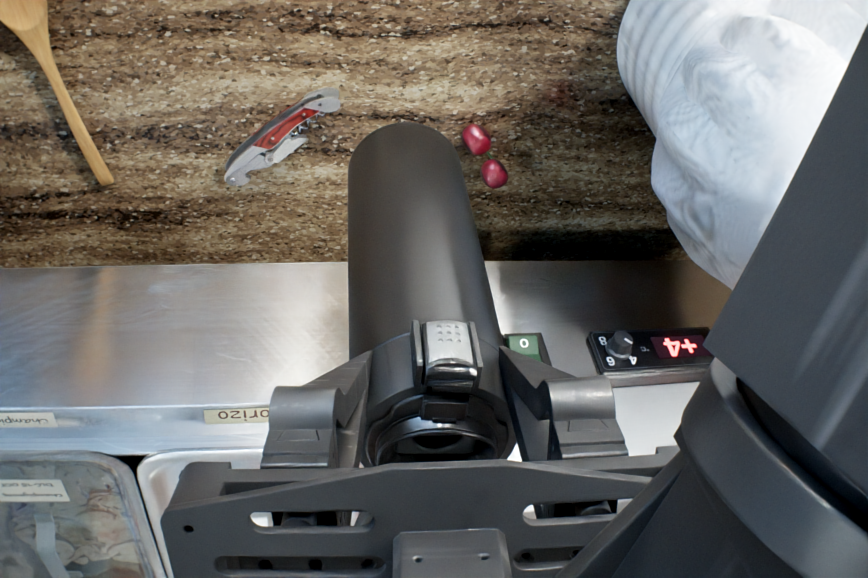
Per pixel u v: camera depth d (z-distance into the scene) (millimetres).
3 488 541
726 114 451
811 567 58
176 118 601
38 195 626
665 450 217
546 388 236
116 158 616
